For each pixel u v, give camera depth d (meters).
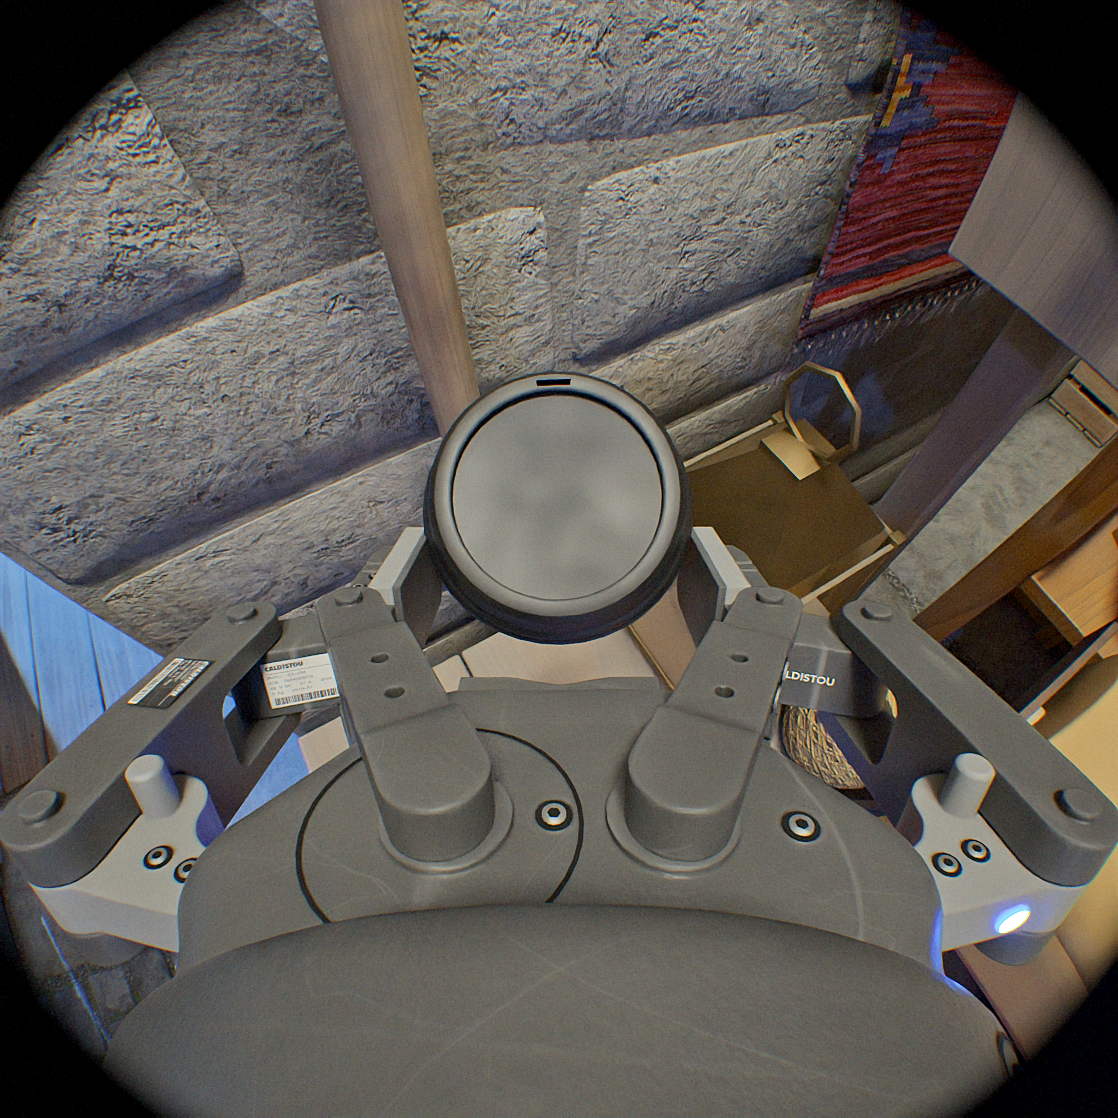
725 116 0.288
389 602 0.118
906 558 1.061
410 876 0.058
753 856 0.060
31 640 1.298
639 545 0.130
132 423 0.256
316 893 0.056
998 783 0.068
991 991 0.229
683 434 0.530
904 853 0.059
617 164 0.283
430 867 0.058
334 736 0.438
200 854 0.061
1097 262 0.173
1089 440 1.195
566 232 0.302
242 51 0.168
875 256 0.383
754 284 0.413
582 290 0.339
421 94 0.213
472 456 0.132
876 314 0.448
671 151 0.292
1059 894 0.060
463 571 0.128
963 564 1.052
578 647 0.467
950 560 1.056
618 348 0.397
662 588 0.136
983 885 0.061
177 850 0.066
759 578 0.129
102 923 0.063
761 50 0.262
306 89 0.191
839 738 0.106
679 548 0.136
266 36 0.168
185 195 0.196
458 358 0.274
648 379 0.440
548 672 0.458
